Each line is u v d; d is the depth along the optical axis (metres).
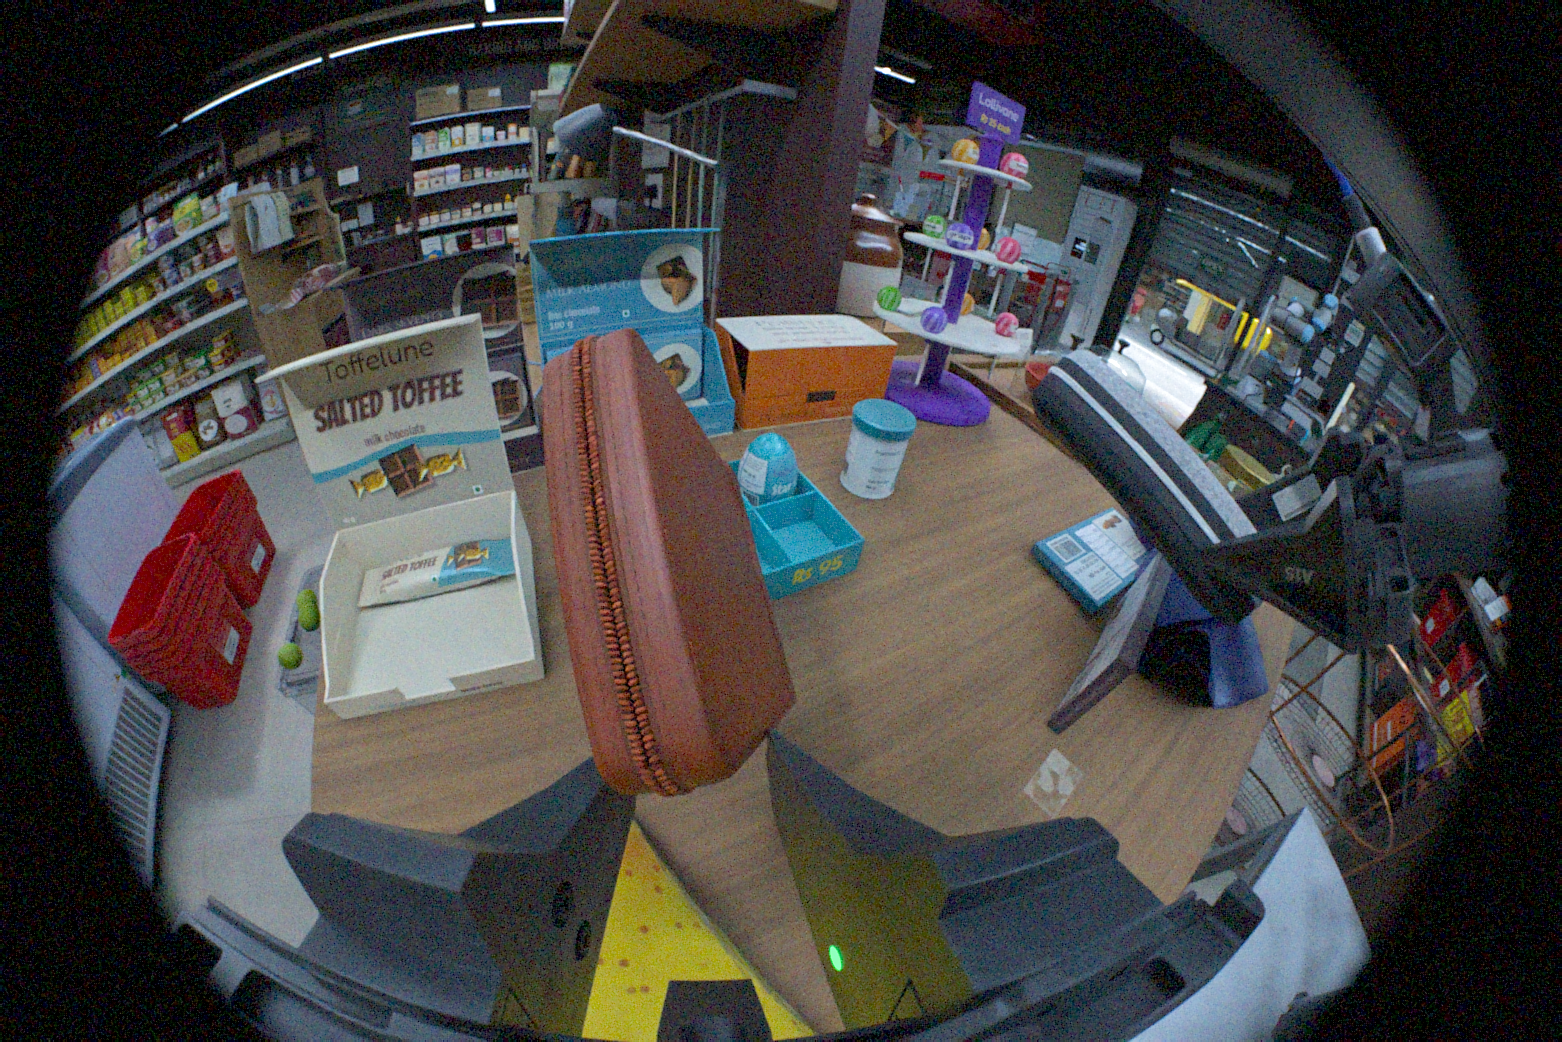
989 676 0.270
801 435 0.461
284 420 1.705
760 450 0.323
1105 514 0.408
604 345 0.094
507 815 0.059
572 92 0.751
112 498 0.447
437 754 0.187
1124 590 0.343
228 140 1.155
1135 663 0.190
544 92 1.483
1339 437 0.119
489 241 3.349
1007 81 2.959
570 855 0.058
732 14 0.357
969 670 0.273
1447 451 0.052
